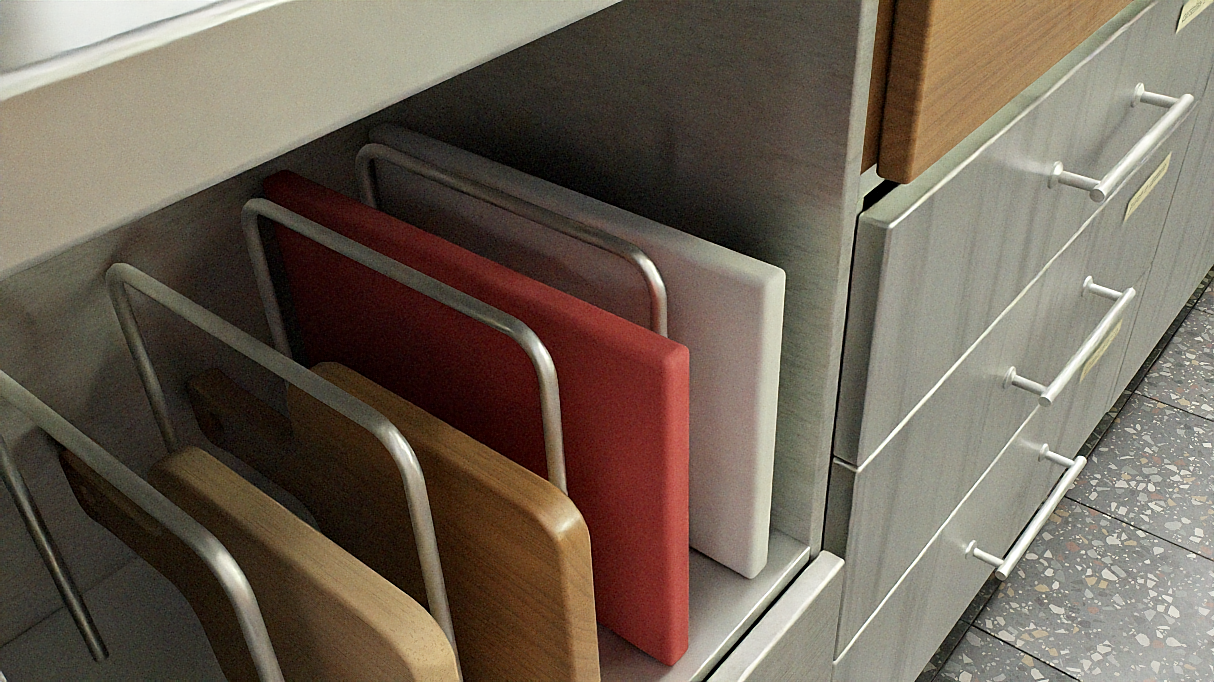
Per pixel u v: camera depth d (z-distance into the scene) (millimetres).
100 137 174
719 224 555
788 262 537
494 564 468
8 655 591
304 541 417
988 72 533
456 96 642
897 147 499
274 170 622
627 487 509
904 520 771
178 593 622
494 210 597
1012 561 951
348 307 601
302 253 605
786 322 558
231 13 184
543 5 241
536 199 570
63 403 572
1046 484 1146
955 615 1025
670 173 560
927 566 872
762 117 505
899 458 709
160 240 582
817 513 621
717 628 587
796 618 604
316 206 571
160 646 592
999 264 727
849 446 651
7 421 552
